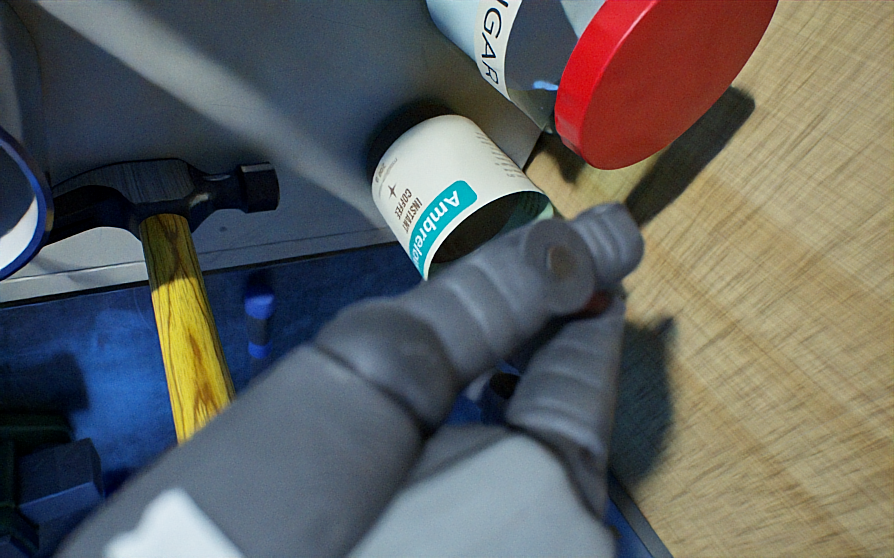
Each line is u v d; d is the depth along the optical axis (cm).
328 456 5.0
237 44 22.4
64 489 40.4
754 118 25.9
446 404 6.4
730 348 28.9
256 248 32.8
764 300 26.9
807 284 25.0
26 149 12.9
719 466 30.7
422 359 6.2
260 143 26.9
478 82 30.9
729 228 27.8
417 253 26.5
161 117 23.3
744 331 28.0
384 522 5.1
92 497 43.1
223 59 22.6
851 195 23.0
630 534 35.5
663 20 15.2
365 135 29.9
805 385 25.9
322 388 5.6
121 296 37.0
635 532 35.2
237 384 54.2
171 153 24.9
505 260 7.5
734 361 28.8
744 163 26.6
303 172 29.8
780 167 25.2
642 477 35.9
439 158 26.1
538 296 7.5
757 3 16.7
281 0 21.9
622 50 15.3
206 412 16.5
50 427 42.4
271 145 27.3
